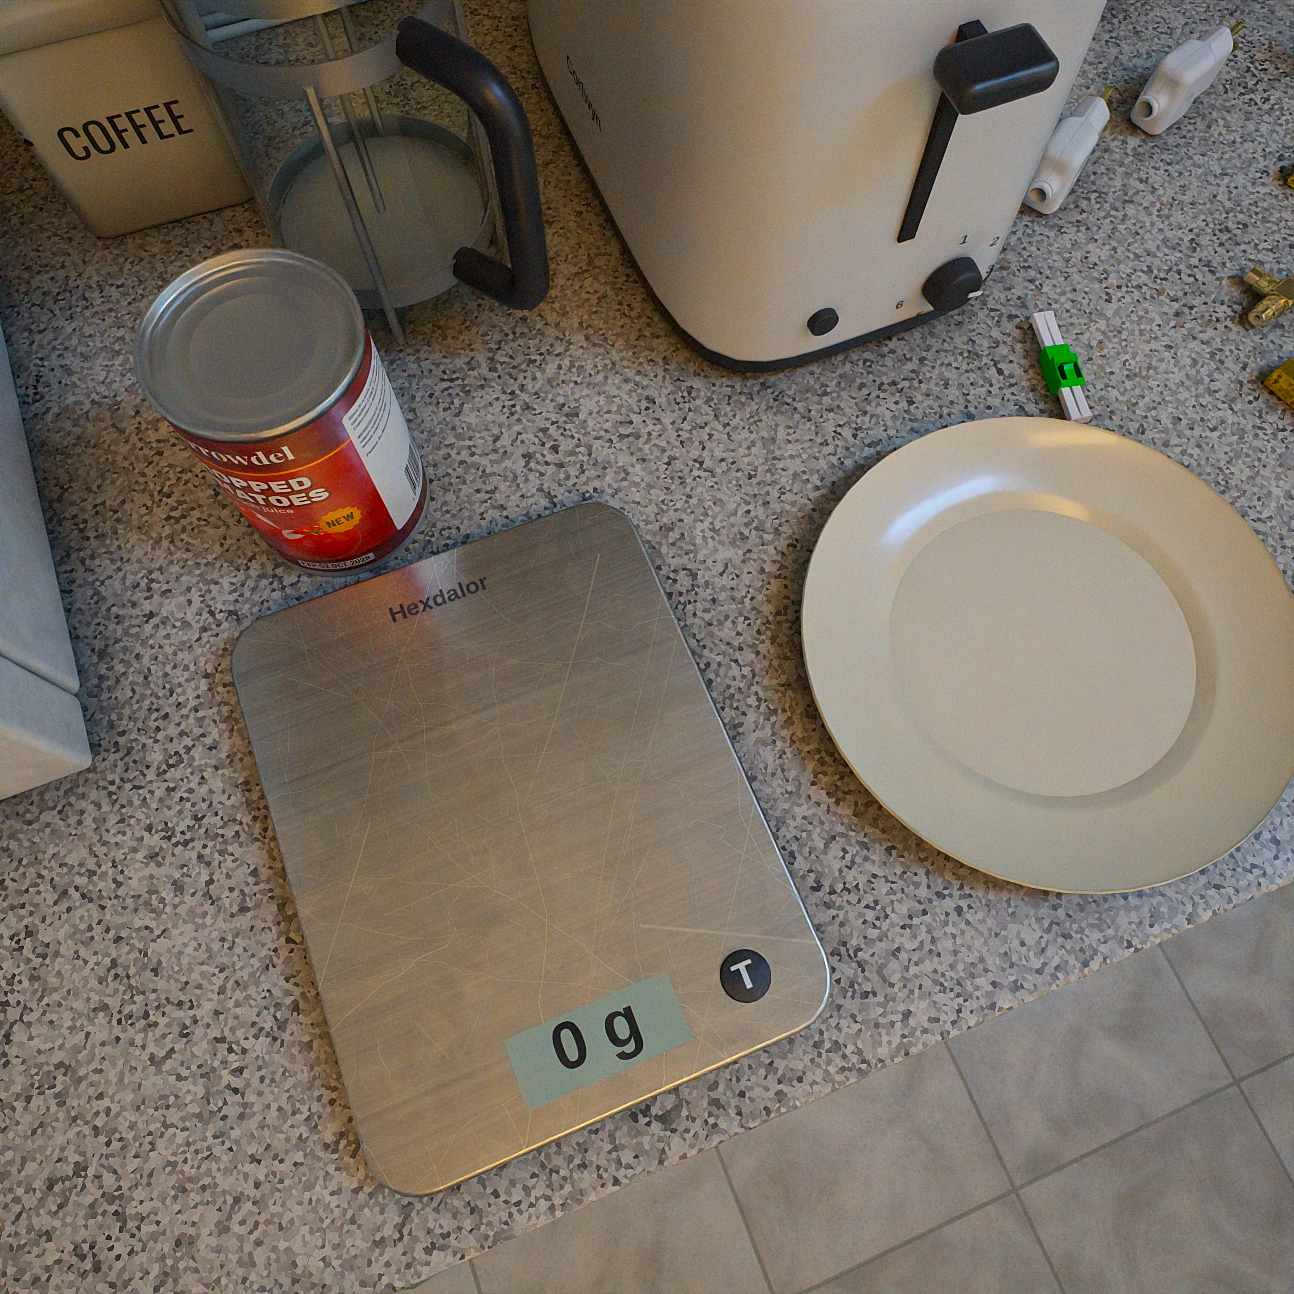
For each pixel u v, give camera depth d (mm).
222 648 403
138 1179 336
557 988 341
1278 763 372
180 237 475
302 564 405
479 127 400
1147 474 415
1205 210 484
